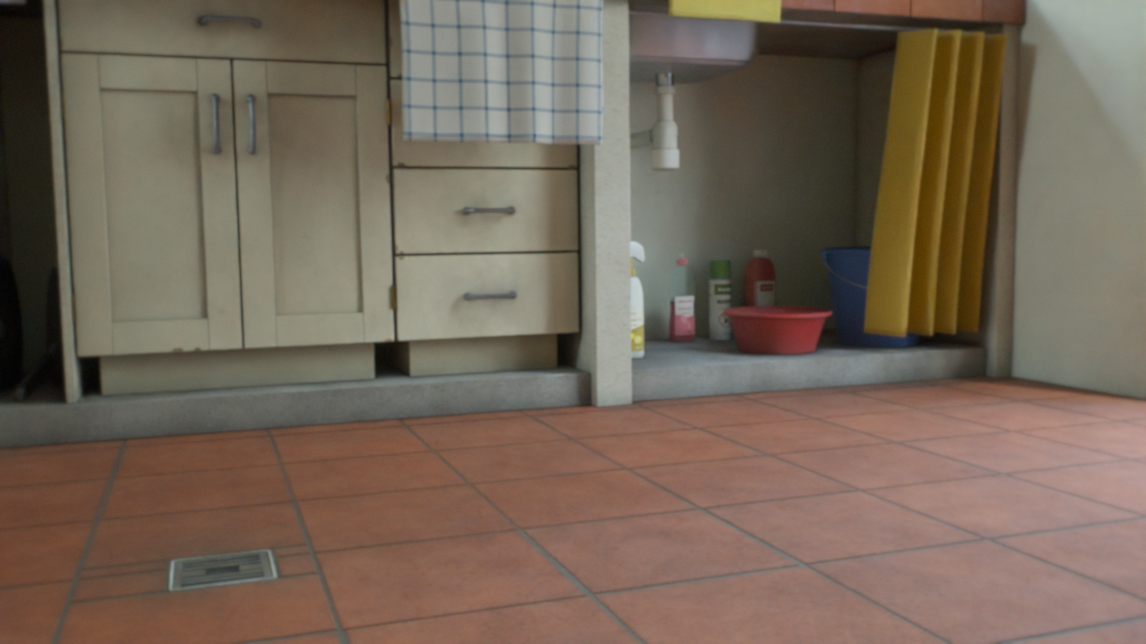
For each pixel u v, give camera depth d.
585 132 2.026
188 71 1.917
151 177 1.916
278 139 1.986
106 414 1.871
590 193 2.144
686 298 2.742
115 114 1.887
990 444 1.742
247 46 1.948
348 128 2.029
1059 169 2.362
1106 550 1.168
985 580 1.074
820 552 1.175
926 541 1.210
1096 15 2.248
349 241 2.047
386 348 2.423
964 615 0.979
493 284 2.146
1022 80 2.456
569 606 1.016
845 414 2.041
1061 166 2.356
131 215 1.909
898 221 2.400
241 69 1.947
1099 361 2.279
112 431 1.876
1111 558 1.140
